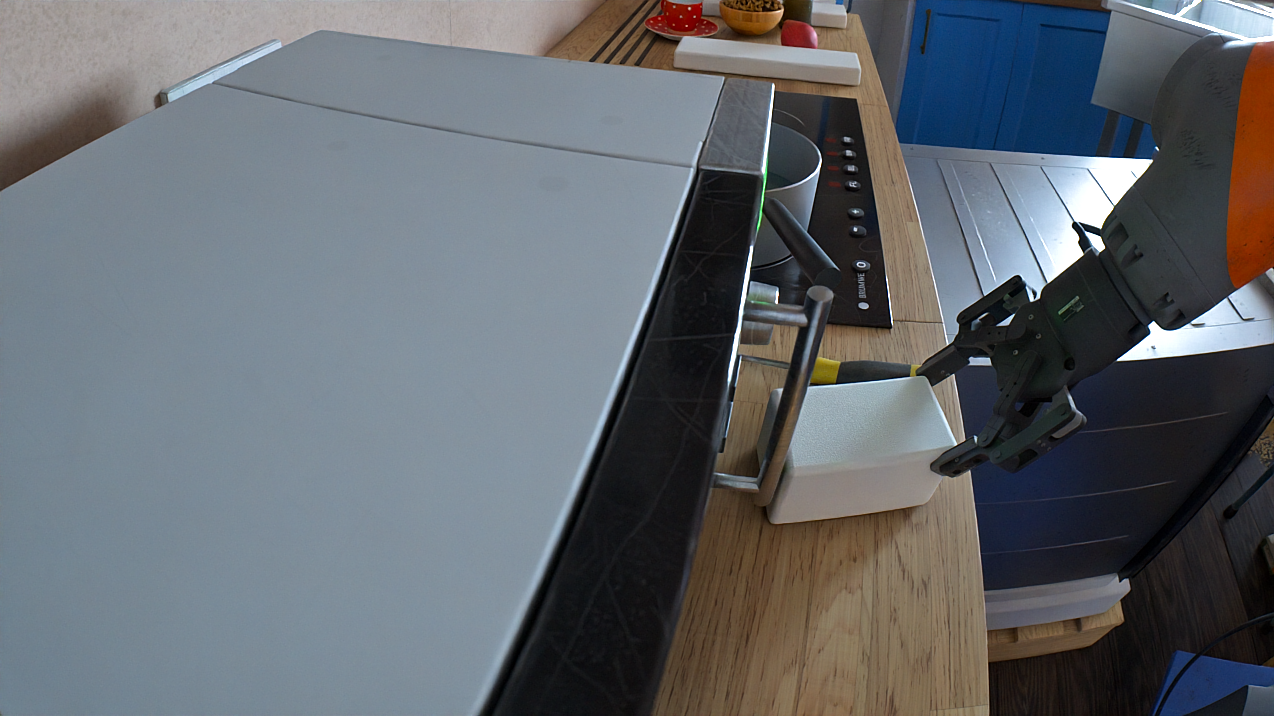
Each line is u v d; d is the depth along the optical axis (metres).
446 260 0.217
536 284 0.208
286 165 0.271
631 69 0.408
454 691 0.074
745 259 0.224
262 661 0.070
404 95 0.356
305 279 0.198
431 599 0.095
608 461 0.139
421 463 0.133
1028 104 2.150
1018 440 0.293
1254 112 0.245
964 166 0.992
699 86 0.384
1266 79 0.245
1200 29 1.199
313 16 0.621
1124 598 0.702
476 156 0.293
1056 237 0.773
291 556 0.098
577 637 0.090
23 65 0.305
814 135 0.962
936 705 0.195
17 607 0.053
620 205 0.258
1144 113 1.373
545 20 1.292
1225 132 0.259
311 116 0.322
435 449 0.138
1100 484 0.571
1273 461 0.852
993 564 0.650
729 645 0.264
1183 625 0.556
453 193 0.261
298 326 0.175
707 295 0.205
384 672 0.076
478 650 0.085
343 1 0.668
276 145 0.288
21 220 0.192
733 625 0.279
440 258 0.218
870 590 0.292
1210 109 0.275
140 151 0.265
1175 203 0.275
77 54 0.351
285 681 0.067
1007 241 0.778
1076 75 2.074
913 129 2.278
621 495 0.128
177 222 0.216
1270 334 0.479
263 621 0.080
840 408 0.384
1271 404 0.460
